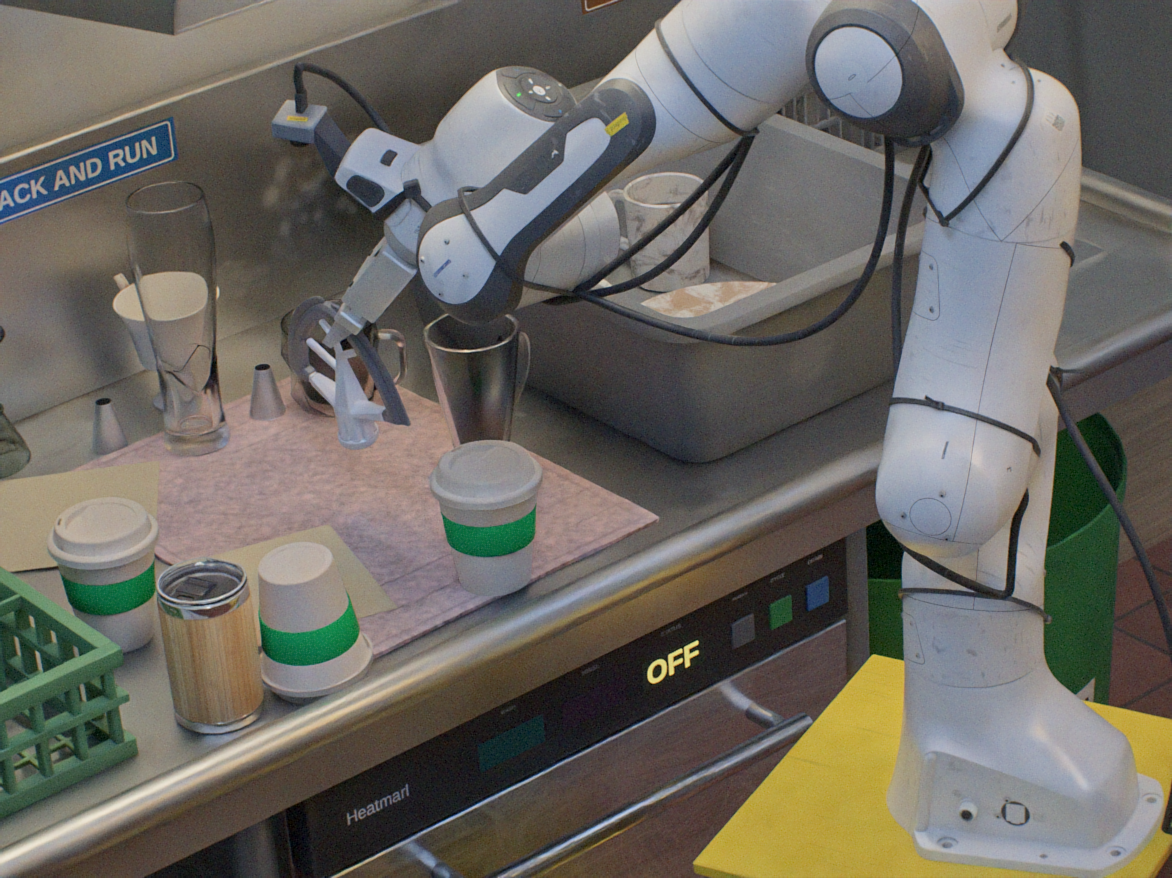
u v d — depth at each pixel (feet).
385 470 9.981
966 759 8.548
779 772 9.040
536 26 11.294
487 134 8.631
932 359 8.057
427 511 9.746
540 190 8.280
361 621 9.218
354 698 8.763
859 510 9.878
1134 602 14.670
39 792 8.544
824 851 8.700
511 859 9.502
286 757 8.642
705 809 9.967
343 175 8.882
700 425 9.818
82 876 8.432
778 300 9.628
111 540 8.978
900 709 9.273
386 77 10.956
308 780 8.824
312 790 8.845
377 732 8.927
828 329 9.969
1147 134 16.484
